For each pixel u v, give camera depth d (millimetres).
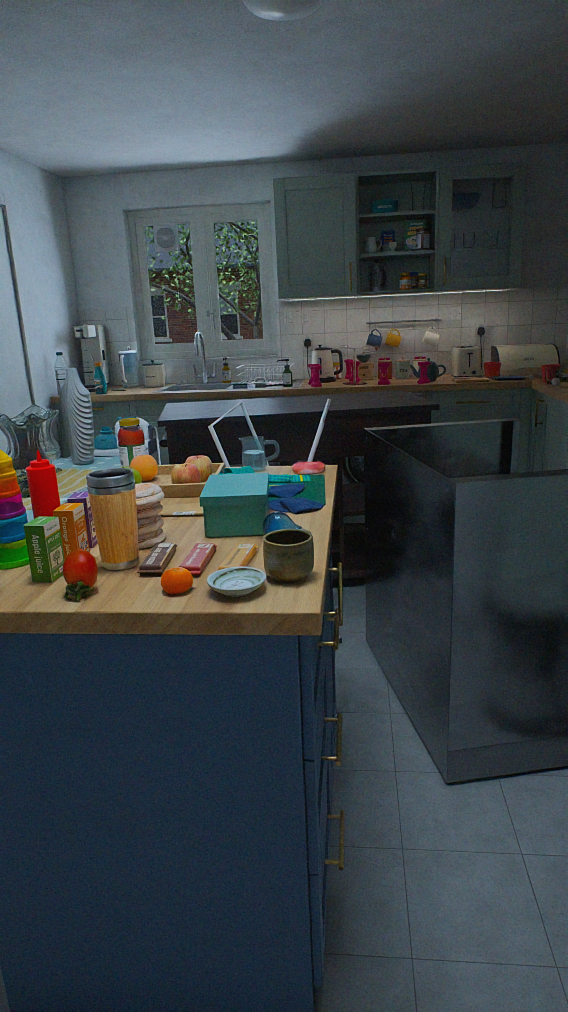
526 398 3918
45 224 4137
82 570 1054
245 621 992
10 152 3695
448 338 4411
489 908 1509
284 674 1044
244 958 1222
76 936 1248
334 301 4416
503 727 1872
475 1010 1291
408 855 1666
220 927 1206
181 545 1293
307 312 4444
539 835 1711
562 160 4057
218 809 1132
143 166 4165
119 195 4370
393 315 4404
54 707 1106
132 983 1268
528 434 3976
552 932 1445
